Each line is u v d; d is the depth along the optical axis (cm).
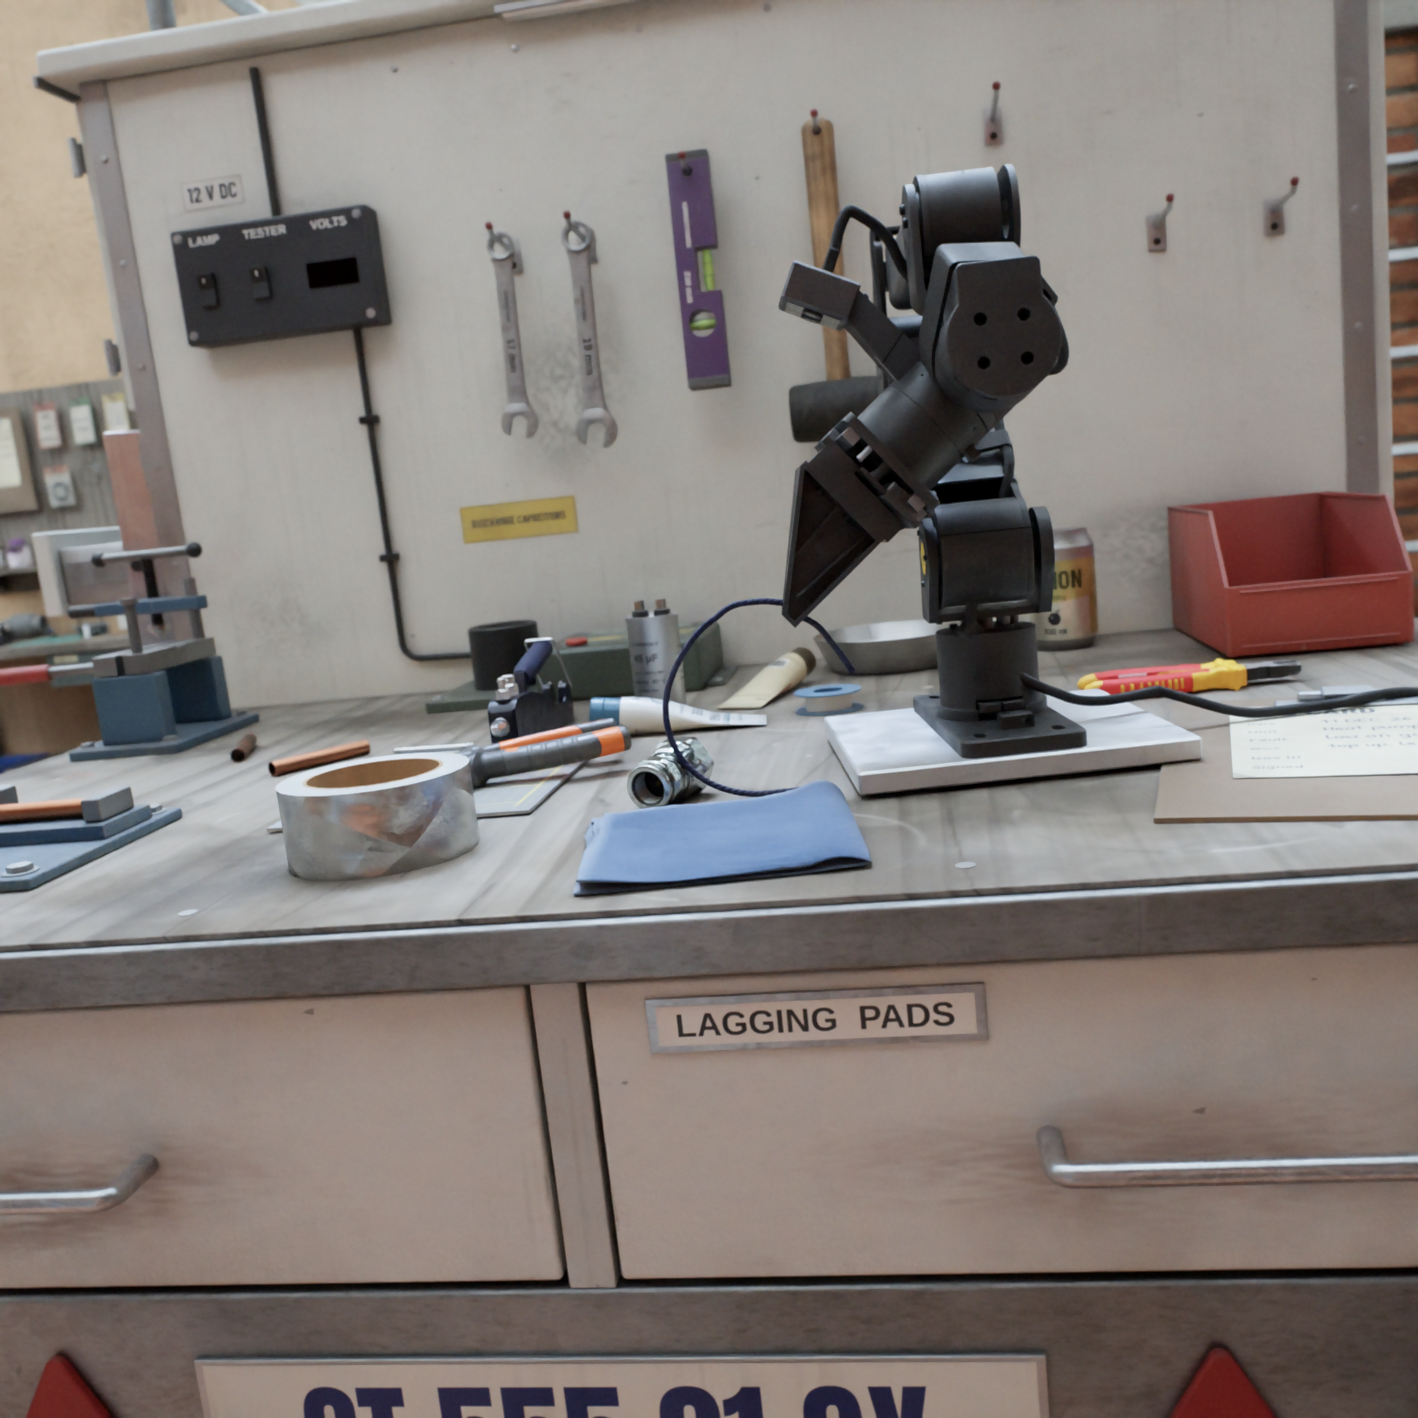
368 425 147.9
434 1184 68.8
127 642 397.1
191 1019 69.0
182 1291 72.4
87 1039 70.1
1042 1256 64.8
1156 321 135.4
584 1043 66.2
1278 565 136.2
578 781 94.6
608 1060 66.1
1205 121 131.5
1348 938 58.7
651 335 142.8
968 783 79.7
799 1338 67.2
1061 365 85.9
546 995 66.0
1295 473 136.2
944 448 79.3
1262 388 135.1
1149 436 137.5
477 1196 68.5
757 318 140.9
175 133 146.1
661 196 140.1
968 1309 65.6
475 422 147.2
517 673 110.2
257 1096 69.3
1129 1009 61.9
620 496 146.4
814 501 81.8
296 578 153.4
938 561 84.2
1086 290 135.8
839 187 137.4
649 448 145.0
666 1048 65.4
